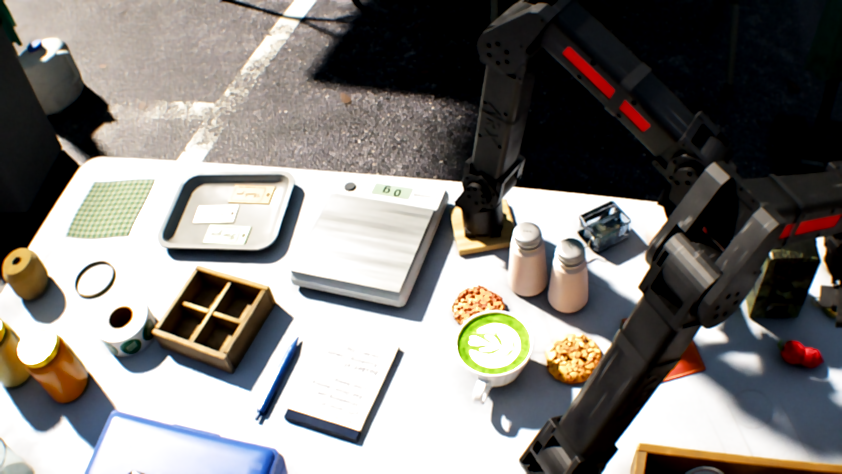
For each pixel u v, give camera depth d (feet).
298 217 4.088
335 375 3.394
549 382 3.265
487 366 3.141
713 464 2.728
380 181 4.037
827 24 6.016
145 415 3.404
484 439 3.134
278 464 2.936
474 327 3.273
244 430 3.300
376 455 3.150
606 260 3.643
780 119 7.420
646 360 2.213
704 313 2.012
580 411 2.461
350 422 3.233
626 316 3.424
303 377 3.443
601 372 2.375
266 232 4.030
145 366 3.585
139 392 3.491
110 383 3.543
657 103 2.572
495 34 2.706
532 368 3.322
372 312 3.628
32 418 3.456
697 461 2.739
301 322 3.643
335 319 3.629
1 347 3.402
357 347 3.478
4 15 8.502
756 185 2.047
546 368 3.312
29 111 8.042
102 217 4.310
